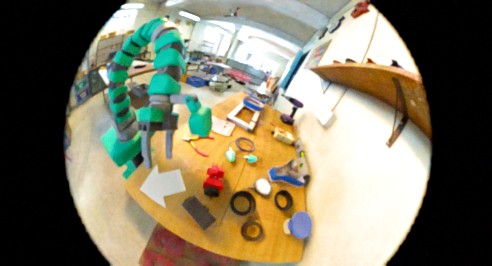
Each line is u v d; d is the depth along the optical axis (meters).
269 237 0.220
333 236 0.157
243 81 4.939
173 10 1.091
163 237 0.266
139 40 0.112
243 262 0.393
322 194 0.313
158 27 0.099
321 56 0.797
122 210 0.326
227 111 0.602
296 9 0.770
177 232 0.149
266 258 0.167
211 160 0.340
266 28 2.593
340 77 0.336
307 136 0.637
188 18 2.049
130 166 0.498
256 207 0.283
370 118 0.201
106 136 0.223
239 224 0.228
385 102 0.124
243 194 0.294
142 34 0.095
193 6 1.314
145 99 1.093
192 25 2.597
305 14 0.793
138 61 0.782
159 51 0.139
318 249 0.164
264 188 0.322
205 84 2.770
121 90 0.188
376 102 0.171
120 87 0.174
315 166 0.439
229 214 0.240
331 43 0.599
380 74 0.074
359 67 0.140
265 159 0.448
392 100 0.080
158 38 0.124
